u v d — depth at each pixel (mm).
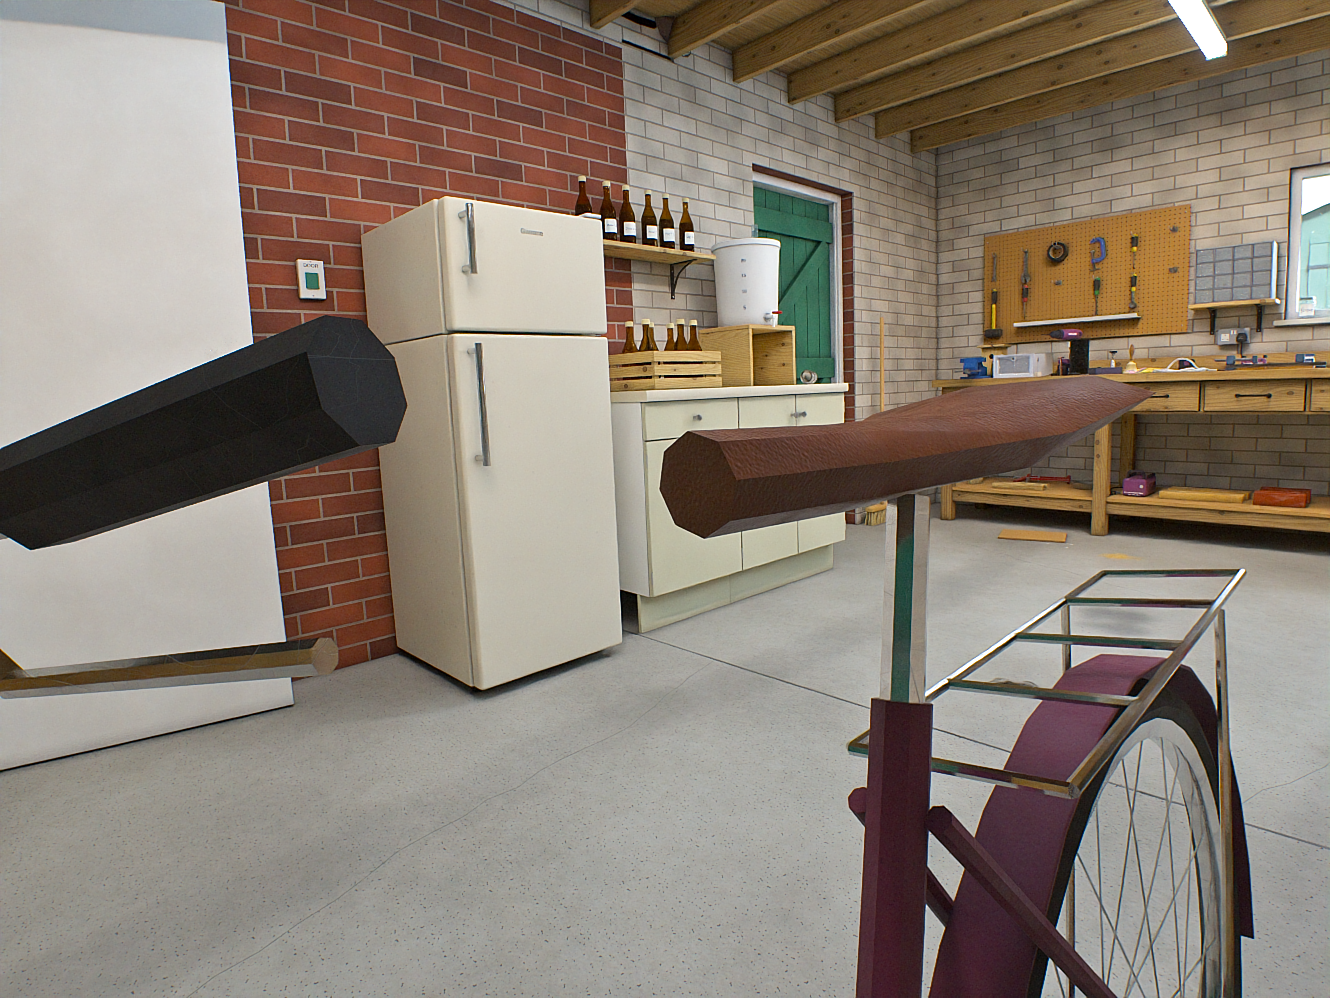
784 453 272
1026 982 366
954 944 399
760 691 2161
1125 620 2621
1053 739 477
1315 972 1021
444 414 2096
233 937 1207
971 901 412
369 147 2410
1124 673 534
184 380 157
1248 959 1058
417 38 2490
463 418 2039
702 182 3494
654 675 2319
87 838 1500
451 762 1804
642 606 2720
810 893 1279
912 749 332
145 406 157
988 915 401
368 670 2449
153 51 1826
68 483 165
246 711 2098
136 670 159
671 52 3266
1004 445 320
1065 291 4541
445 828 1521
